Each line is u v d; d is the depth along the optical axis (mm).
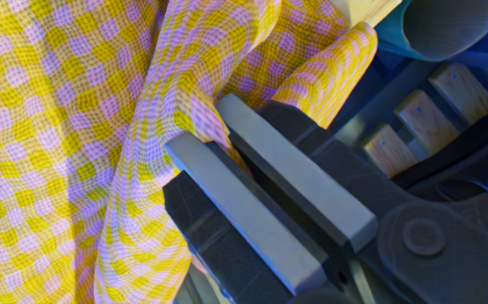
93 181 171
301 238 96
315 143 112
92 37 165
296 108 119
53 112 165
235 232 105
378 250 90
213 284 1054
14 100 164
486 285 82
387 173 921
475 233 87
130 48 169
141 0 172
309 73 170
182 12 146
